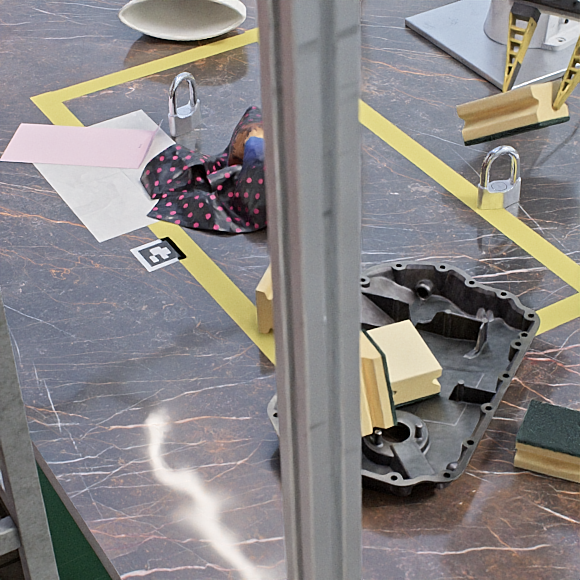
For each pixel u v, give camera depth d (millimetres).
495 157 1955
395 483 1523
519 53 1502
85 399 1714
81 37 2461
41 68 2378
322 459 893
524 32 1505
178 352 1777
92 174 2111
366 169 2095
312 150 751
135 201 2049
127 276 1907
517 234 1951
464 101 2241
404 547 1508
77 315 1844
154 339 1800
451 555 1497
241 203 1990
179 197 2034
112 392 1722
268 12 721
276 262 824
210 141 2174
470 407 1654
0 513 2594
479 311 1793
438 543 1511
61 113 2257
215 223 1979
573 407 1671
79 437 1661
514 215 1988
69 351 1787
